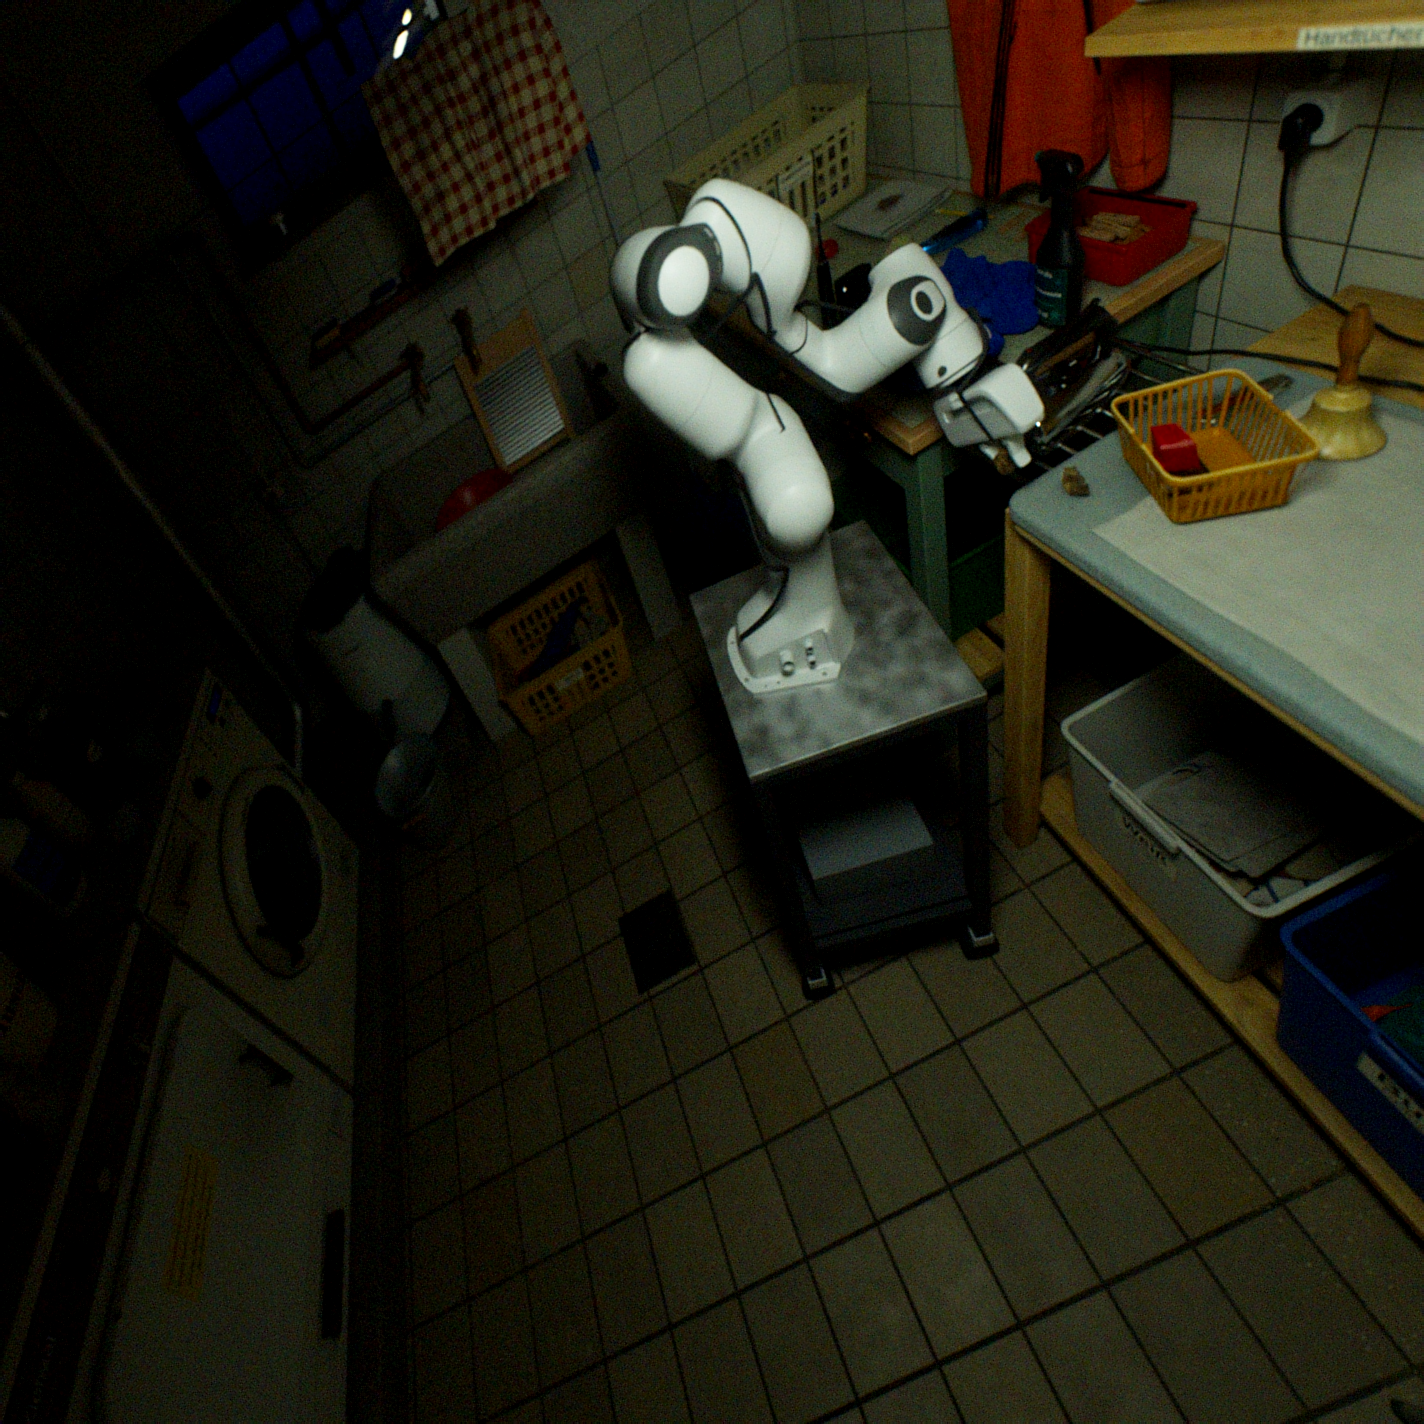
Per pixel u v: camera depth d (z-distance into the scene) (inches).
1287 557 29.67
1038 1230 42.41
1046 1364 39.10
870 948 56.37
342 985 70.21
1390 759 24.05
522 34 51.69
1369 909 35.82
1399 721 24.45
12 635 73.75
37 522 83.80
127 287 72.66
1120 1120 43.65
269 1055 55.91
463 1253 56.65
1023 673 45.14
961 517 68.74
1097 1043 46.38
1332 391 30.98
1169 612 30.75
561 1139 58.49
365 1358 51.51
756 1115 52.98
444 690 93.58
